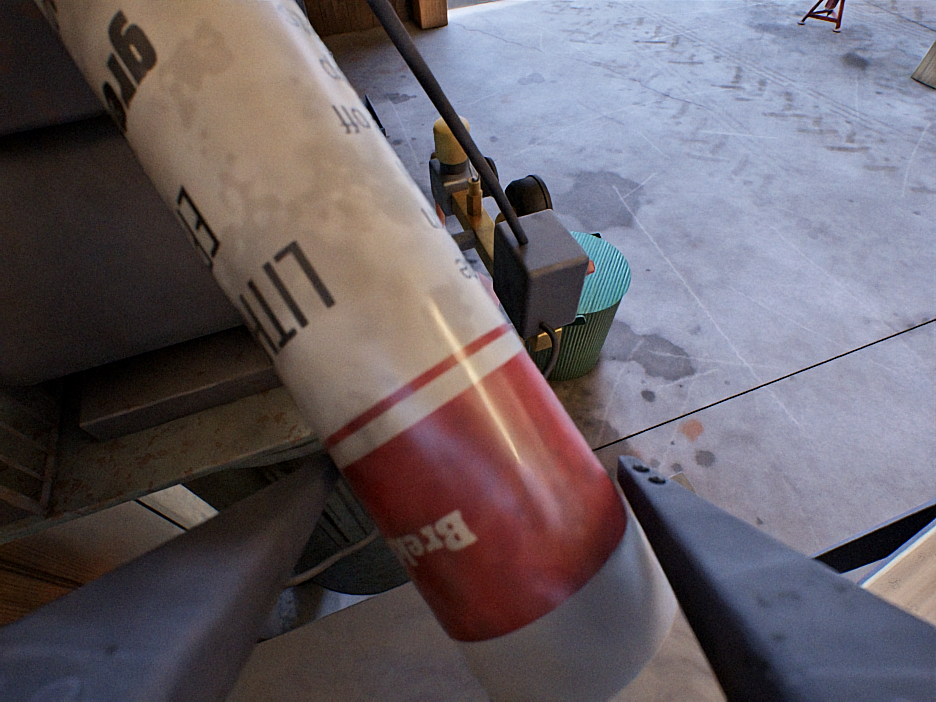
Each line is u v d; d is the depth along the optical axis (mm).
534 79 2632
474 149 321
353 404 95
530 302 419
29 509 253
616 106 2438
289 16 107
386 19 235
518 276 412
